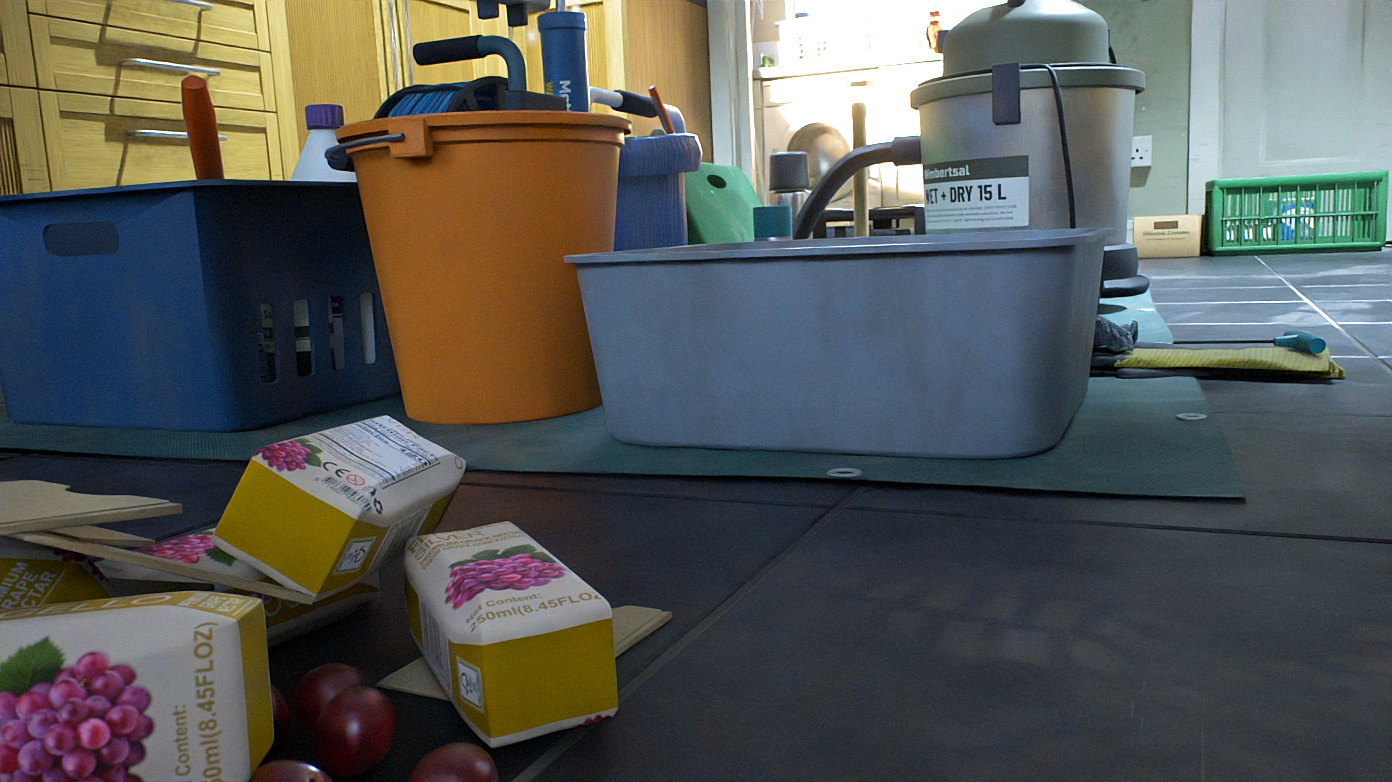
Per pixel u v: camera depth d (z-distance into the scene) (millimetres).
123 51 2242
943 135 1496
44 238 879
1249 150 3244
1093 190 1444
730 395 679
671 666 357
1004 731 301
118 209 837
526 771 295
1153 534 475
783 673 347
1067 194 1435
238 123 2509
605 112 3308
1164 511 511
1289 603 387
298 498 324
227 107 2483
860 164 1649
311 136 977
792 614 399
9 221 890
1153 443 649
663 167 1213
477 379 819
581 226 826
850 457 652
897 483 588
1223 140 3268
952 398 623
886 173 5331
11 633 240
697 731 310
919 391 630
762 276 650
